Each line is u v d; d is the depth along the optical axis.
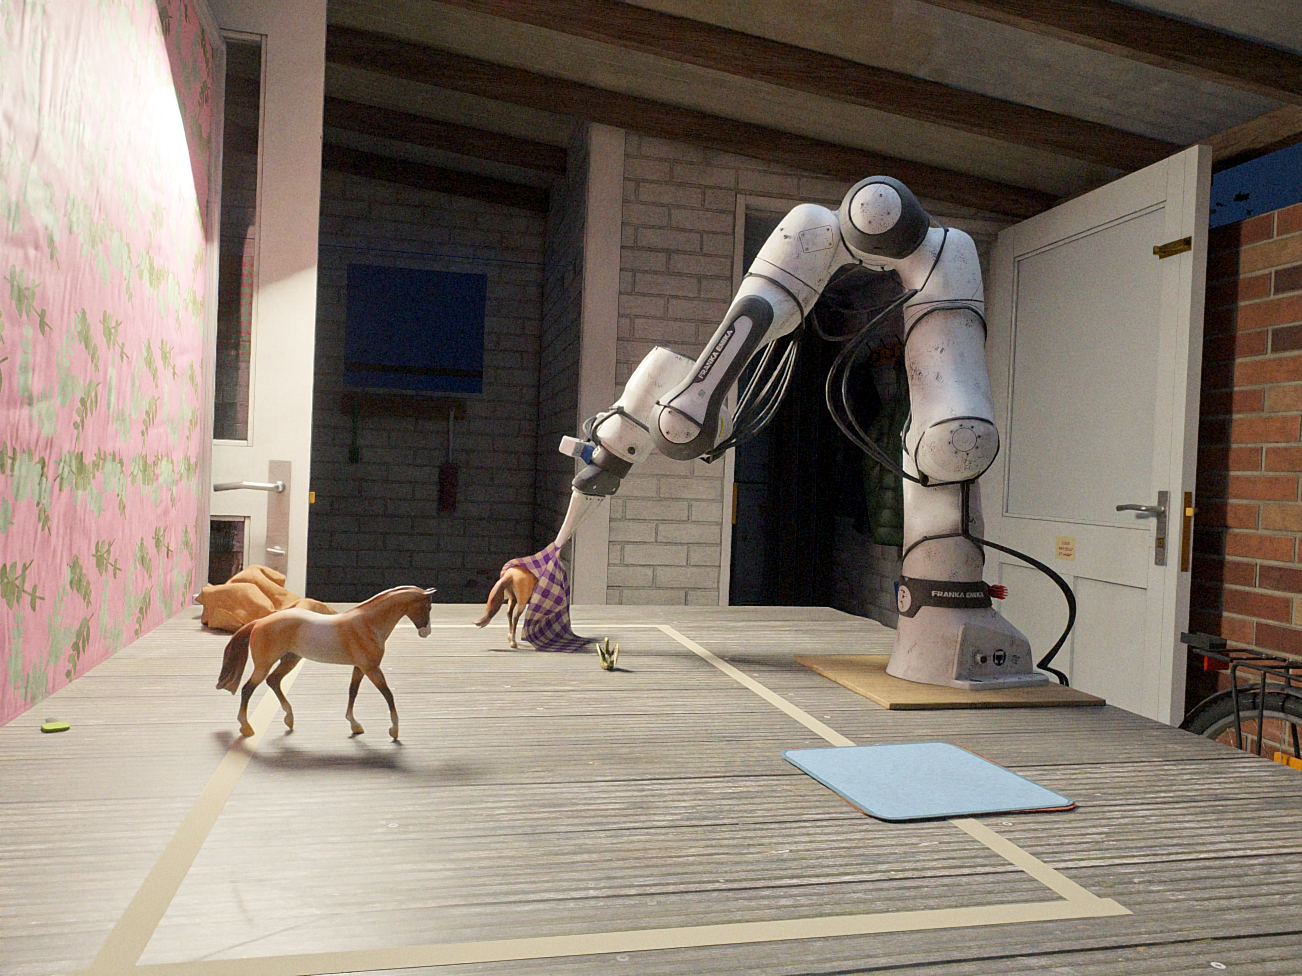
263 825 0.747
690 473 3.279
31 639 1.048
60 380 1.105
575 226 3.408
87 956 0.543
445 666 1.361
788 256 1.403
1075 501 3.027
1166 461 2.613
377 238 4.205
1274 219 2.504
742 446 5.728
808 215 1.403
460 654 1.452
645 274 3.223
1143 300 2.755
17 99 0.960
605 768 0.925
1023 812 0.845
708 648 1.588
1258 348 2.532
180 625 1.599
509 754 0.957
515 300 4.344
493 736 1.019
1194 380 2.556
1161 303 2.655
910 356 1.378
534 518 4.371
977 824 0.814
